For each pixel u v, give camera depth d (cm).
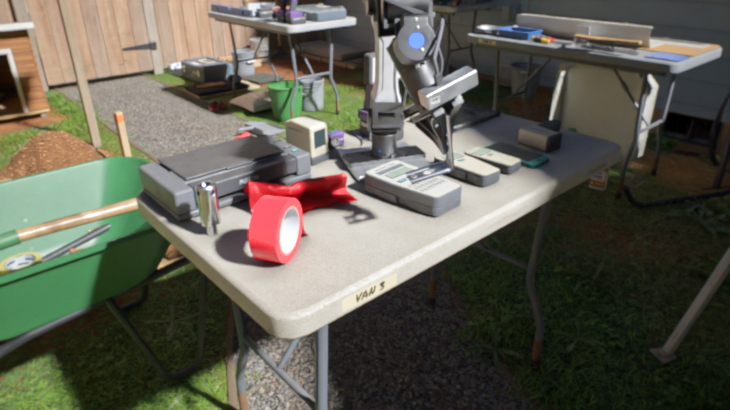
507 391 161.5
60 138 310.5
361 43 644.9
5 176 301.4
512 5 474.2
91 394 160.9
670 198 278.4
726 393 159.9
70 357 175.4
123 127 309.0
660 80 403.9
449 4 464.1
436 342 180.8
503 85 503.4
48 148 303.2
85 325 190.1
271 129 375.6
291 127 130.3
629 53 254.8
